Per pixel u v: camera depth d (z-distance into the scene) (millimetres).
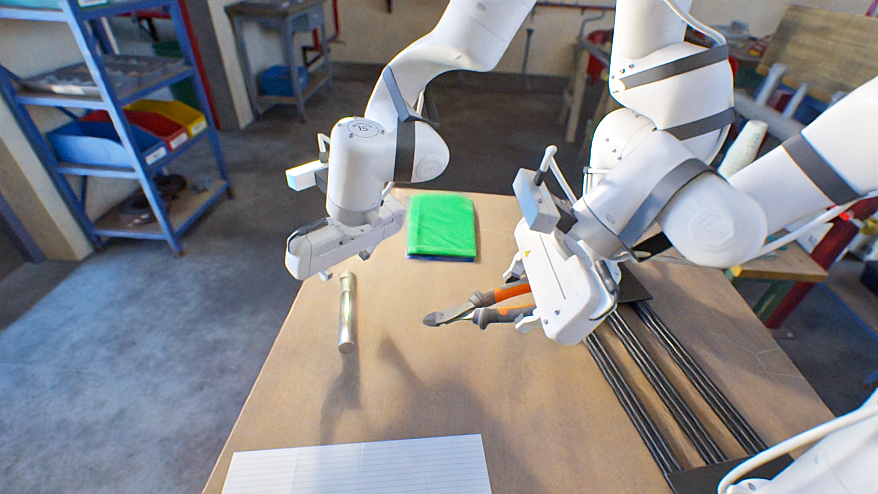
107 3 1473
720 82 461
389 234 672
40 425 1282
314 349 635
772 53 2107
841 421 313
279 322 1671
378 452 513
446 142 3272
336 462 500
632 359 652
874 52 1590
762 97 1653
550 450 526
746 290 1987
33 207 1732
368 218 546
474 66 473
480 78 4901
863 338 1769
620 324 685
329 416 548
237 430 526
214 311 1701
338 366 613
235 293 1792
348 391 580
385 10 4853
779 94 1800
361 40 5067
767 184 416
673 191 371
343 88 4294
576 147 3328
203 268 1912
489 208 1004
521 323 489
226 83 3053
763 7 4635
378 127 499
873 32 1599
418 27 4945
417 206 968
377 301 727
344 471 492
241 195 2456
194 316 1674
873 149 325
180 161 2770
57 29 1723
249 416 542
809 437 329
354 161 477
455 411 563
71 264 1888
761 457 358
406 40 5040
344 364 616
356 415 551
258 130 3271
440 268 809
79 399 1358
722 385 621
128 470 1190
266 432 526
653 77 482
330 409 556
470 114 3842
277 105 3767
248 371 1478
